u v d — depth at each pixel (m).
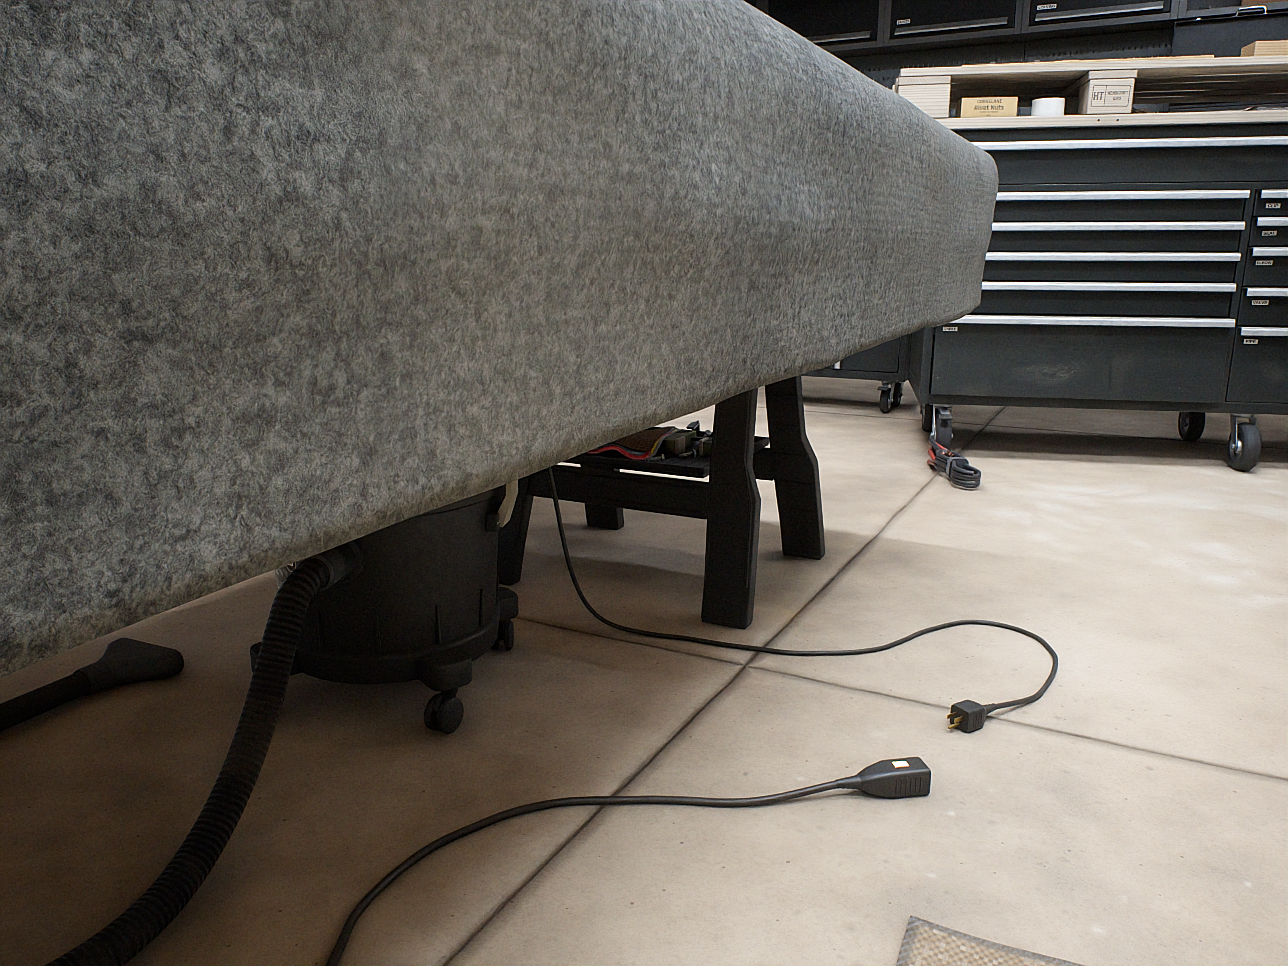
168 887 0.914
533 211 0.425
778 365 0.776
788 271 0.739
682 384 0.606
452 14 0.362
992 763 1.209
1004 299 2.809
